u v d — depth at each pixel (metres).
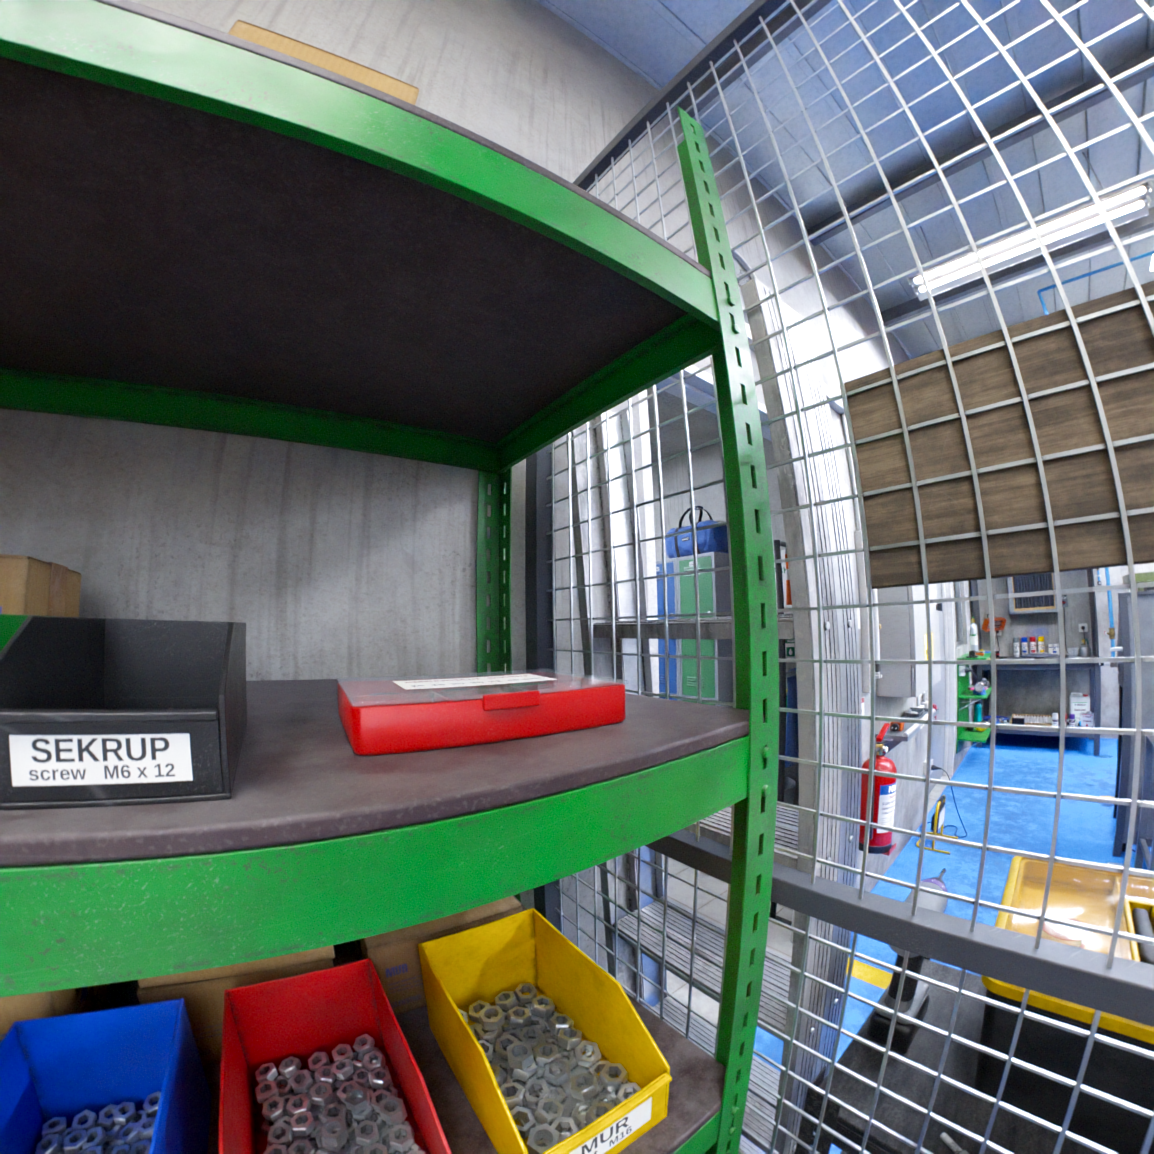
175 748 0.145
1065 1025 0.178
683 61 1.252
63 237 0.215
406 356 0.484
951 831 2.133
